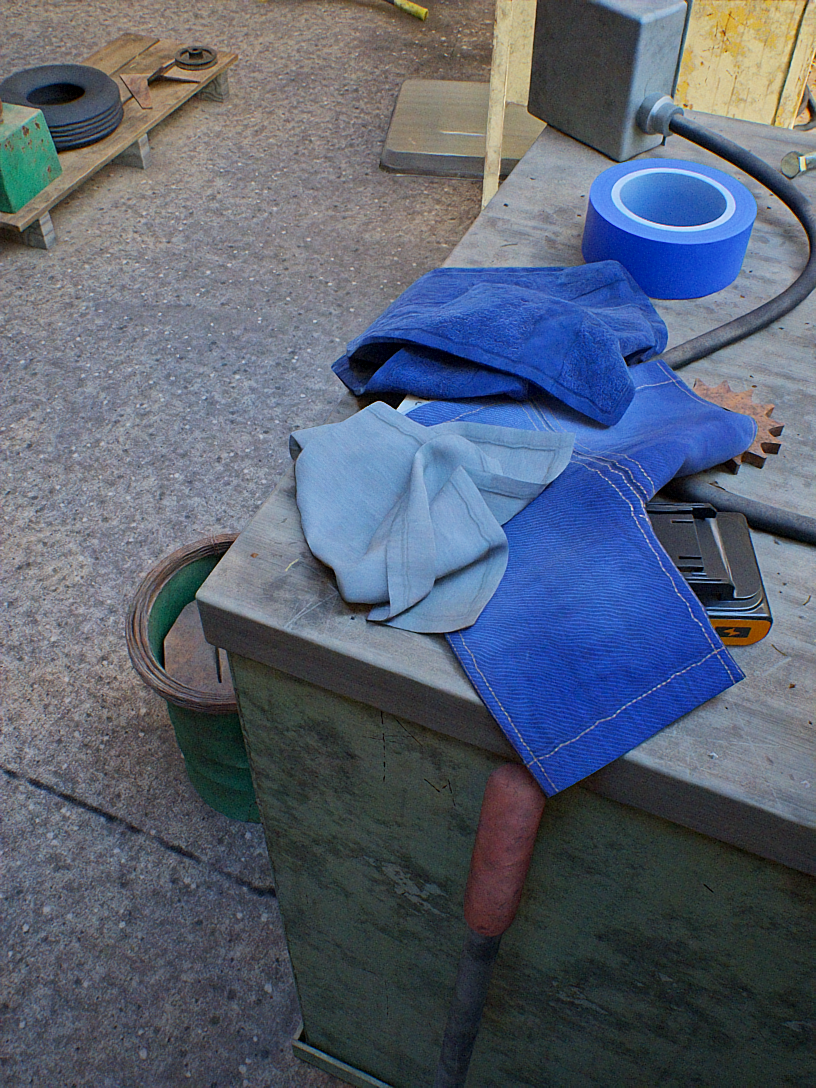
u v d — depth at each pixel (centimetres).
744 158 80.0
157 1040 132.0
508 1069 90.6
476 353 59.2
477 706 50.5
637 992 68.0
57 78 274.9
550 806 55.9
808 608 54.2
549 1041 81.4
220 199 272.2
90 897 144.6
